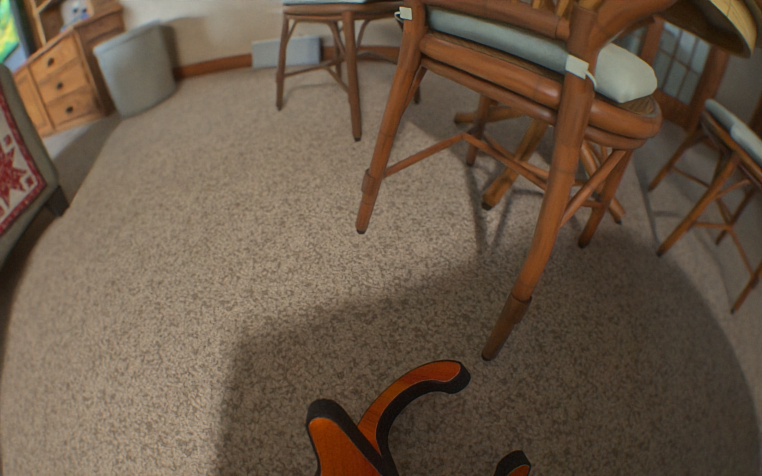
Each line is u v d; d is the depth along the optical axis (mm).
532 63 298
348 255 672
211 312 574
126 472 337
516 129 1097
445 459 395
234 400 459
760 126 1018
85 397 414
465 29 317
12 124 474
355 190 821
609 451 350
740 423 241
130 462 352
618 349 482
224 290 611
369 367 506
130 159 1031
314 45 1584
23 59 962
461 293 601
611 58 201
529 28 222
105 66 1110
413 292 606
